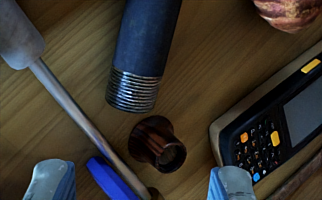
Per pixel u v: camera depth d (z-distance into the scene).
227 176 0.167
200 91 0.385
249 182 0.167
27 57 0.275
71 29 0.311
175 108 0.379
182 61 0.365
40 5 0.294
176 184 0.412
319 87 0.416
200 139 0.405
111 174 0.337
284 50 0.414
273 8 0.339
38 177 0.163
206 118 0.399
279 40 0.407
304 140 0.433
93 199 0.374
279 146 0.418
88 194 0.370
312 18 0.345
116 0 0.318
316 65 0.406
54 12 0.300
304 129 0.428
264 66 0.410
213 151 0.411
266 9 0.343
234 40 0.382
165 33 0.306
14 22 0.264
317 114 0.430
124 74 0.314
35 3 0.291
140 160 0.378
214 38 0.371
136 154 0.371
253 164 0.411
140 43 0.304
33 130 0.325
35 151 0.332
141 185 0.369
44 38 0.304
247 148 0.396
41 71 0.292
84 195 0.368
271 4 0.338
